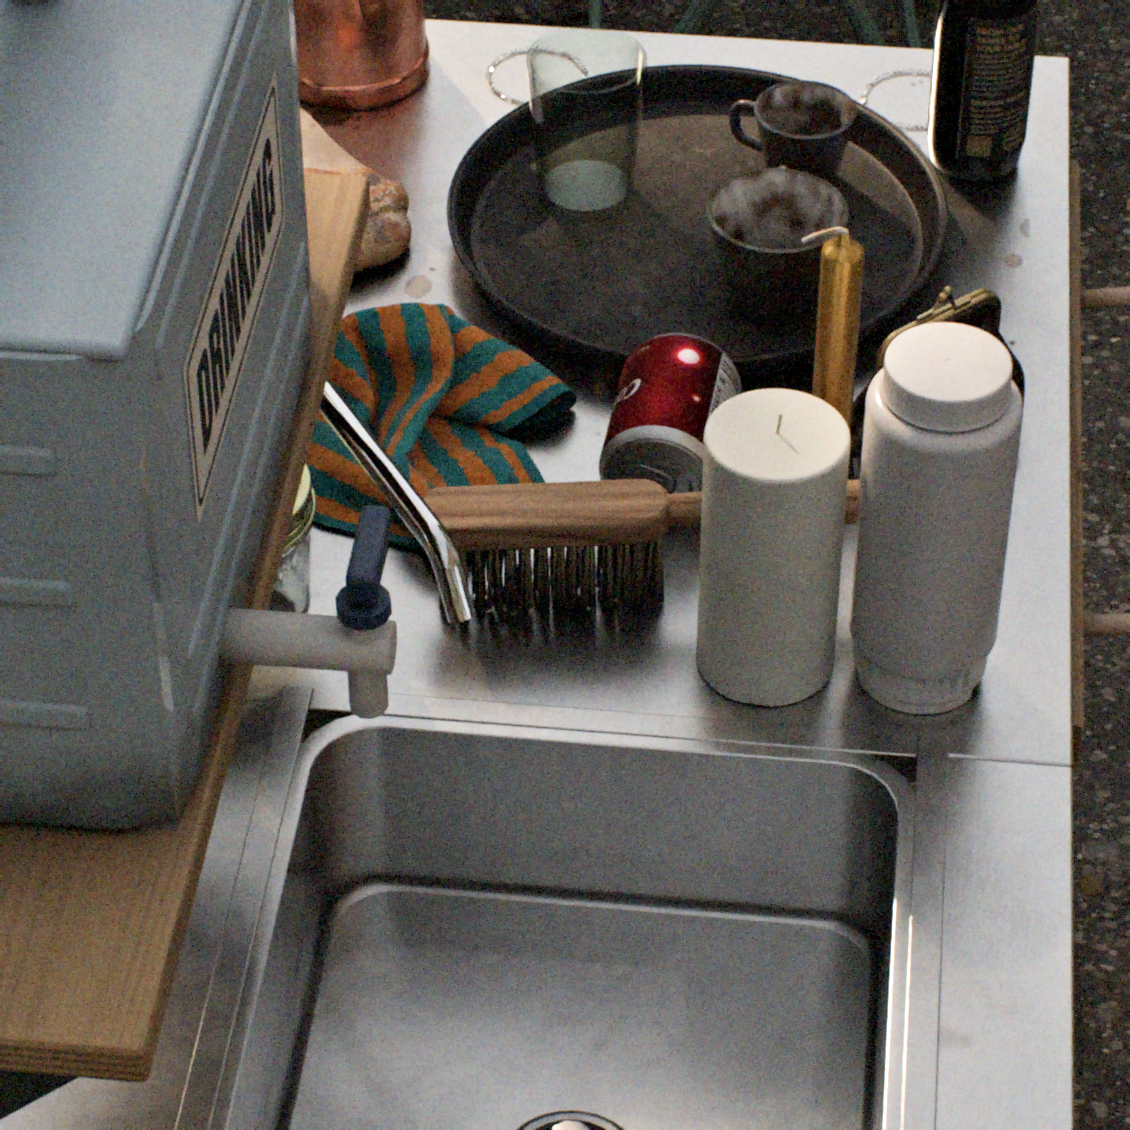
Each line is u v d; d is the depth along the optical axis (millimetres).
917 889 1630
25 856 1269
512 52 2169
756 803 1721
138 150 1202
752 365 1908
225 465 1300
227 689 1336
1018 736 1710
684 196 2048
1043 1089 1541
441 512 1744
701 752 1702
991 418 1601
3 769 1257
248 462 1338
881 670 1708
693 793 1722
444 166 2079
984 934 1611
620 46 2177
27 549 1180
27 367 1125
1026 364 1932
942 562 1644
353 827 1760
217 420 1274
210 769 1303
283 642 1310
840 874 1748
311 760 1698
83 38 1256
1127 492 3072
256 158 1315
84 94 1229
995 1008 1577
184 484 1221
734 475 1631
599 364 1928
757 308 1942
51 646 1211
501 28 2193
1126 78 3566
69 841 1275
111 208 1176
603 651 1757
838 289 1724
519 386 1882
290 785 1685
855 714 1722
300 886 1689
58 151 1202
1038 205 2046
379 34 2095
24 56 1247
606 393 1915
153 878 1261
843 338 1745
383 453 1603
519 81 2148
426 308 1873
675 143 2089
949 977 1591
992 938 1609
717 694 1733
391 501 1586
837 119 2044
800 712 1723
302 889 1696
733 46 2176
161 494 1187
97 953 1233
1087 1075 2570
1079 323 2058
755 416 1660
